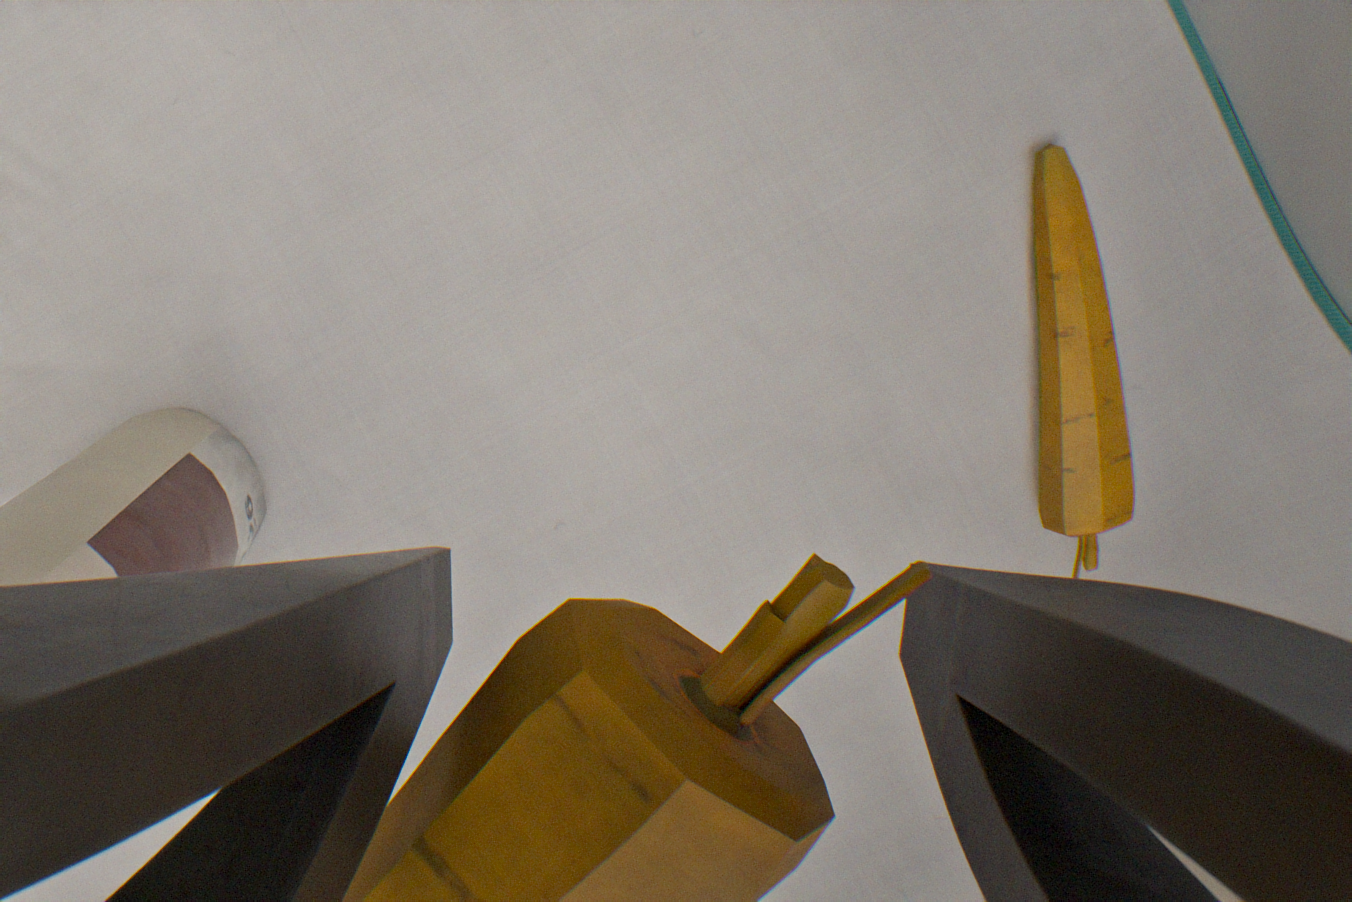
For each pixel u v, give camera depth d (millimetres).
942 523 361
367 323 402
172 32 418
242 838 84
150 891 80
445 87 397
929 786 358
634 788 86
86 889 424
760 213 375
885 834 360
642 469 382
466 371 395
